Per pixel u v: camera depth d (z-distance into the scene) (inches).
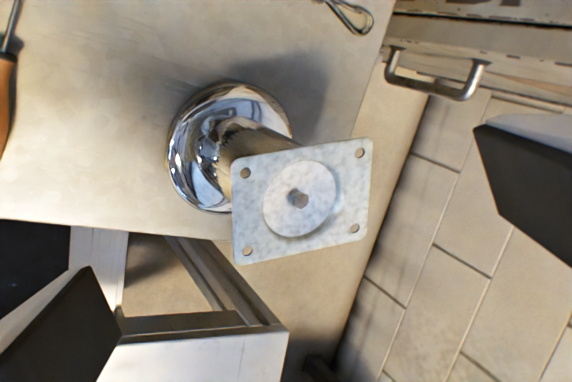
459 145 57.54
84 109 15.45
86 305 3.26
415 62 37.53
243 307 24.57
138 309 60.28
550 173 2.13
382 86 59.97
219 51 16.08
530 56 17.33
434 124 61.00
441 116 60.22
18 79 14.64
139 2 14.91
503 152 2.58
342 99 17.93
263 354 23.12
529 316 48.29
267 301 65.54
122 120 15.89
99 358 3.19
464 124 57.27
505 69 23.36
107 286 51.36
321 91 17.59
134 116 15.96
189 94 16.25
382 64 59.00
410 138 63.60
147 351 21.21
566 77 19.61
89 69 15.11
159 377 21.83
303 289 66.61
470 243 54.86
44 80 14.85
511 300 50.08
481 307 52.88
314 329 69.44
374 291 66.46
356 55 17.53
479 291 53.25
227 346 22.36
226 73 16.38
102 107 15.58
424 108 62.87
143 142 16.32
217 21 15.75
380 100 60.52
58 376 2.75
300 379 71.73
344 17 16.58
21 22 14.19
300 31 16.65
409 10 22.48
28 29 14.30
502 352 50.26
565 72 17.91
